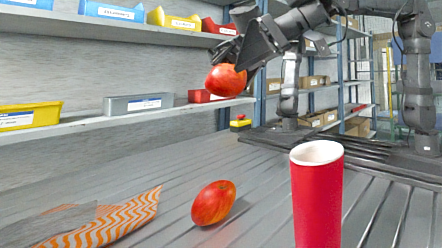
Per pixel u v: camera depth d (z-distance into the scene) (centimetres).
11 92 75.9
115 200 42.6
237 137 82.6
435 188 42.4
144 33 84.3
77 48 90.1
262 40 34.4
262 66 46.3
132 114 76.6
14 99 76.3
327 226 25.8
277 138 67.5
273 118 182.2
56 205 41.5
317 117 176.6
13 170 74.9
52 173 82.0
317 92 243.3
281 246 30.2
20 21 62.0
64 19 62.0
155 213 37.2
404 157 50.3
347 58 320.3
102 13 71.3
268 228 33.8
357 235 31.8
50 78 83.4
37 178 79.0
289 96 72.2
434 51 225.2
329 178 26.3
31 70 79.8
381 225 33.7
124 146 100.1
